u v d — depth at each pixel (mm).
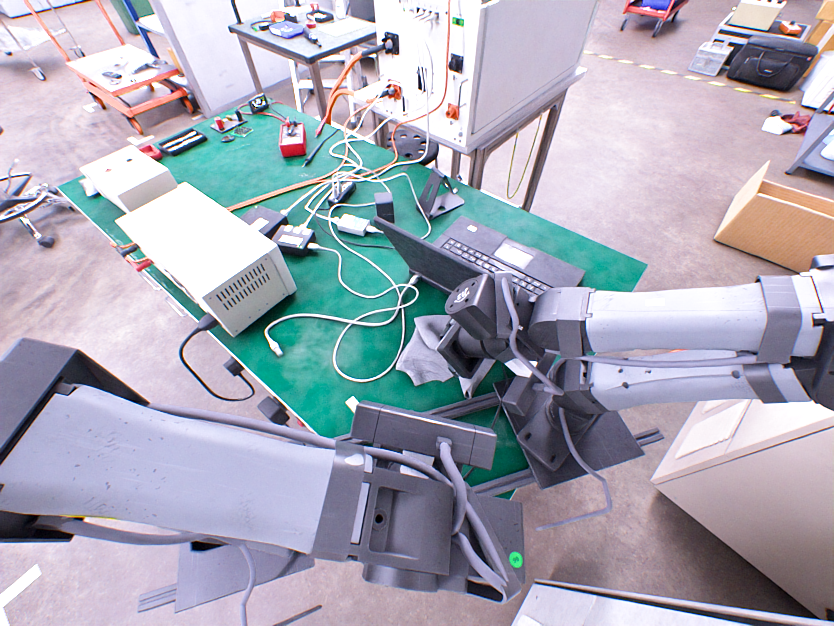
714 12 4131
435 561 208
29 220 1996
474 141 1159
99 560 1146
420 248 604
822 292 281
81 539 1181
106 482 167
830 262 291
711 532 1157
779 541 907
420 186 1038
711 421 1067
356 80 3235
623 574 1098
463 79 993
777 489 821
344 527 197
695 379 384
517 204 2155
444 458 250
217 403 1451
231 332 717
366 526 202
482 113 1106
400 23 1013
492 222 939
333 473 209
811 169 2191
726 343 322
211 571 489
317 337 740
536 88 1290
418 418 300
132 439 179
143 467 176
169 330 1666
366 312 775
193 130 1235
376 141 1513
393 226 596
